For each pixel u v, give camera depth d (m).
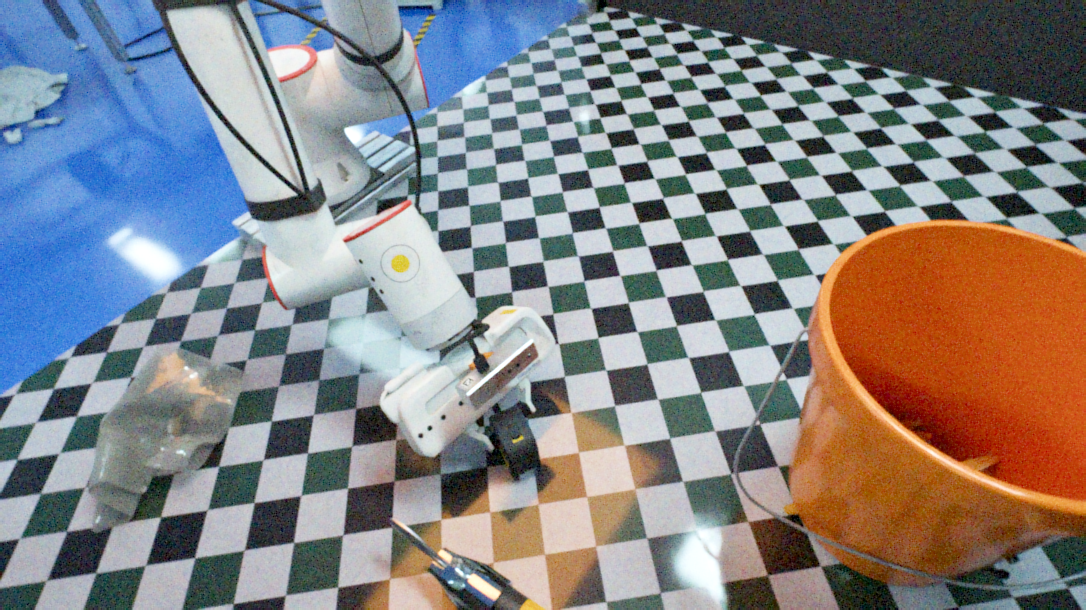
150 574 0.631
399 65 0.836
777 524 0.614
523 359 0.596
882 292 0.549
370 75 0.828
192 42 0.526
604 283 0.865
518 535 0.628
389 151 1.075
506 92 1.263
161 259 2.171
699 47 1.331
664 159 1.057
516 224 0.970
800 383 0.725
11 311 2.048
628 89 1.231
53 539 0.666
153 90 3.111
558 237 0.940
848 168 0.998
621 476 0.663
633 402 0.726
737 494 0.639
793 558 0.591
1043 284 0.496
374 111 0.902
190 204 2.389
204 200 2.400
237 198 2.390
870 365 0.621
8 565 0.650
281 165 0.594
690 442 0.685
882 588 0.566
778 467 0.656
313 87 0.855
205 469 0.711
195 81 0.496
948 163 0.986
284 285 0.646
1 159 2.759
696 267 0.872
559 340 0.801
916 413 0.645
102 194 2.490
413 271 0.575
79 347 0.863
